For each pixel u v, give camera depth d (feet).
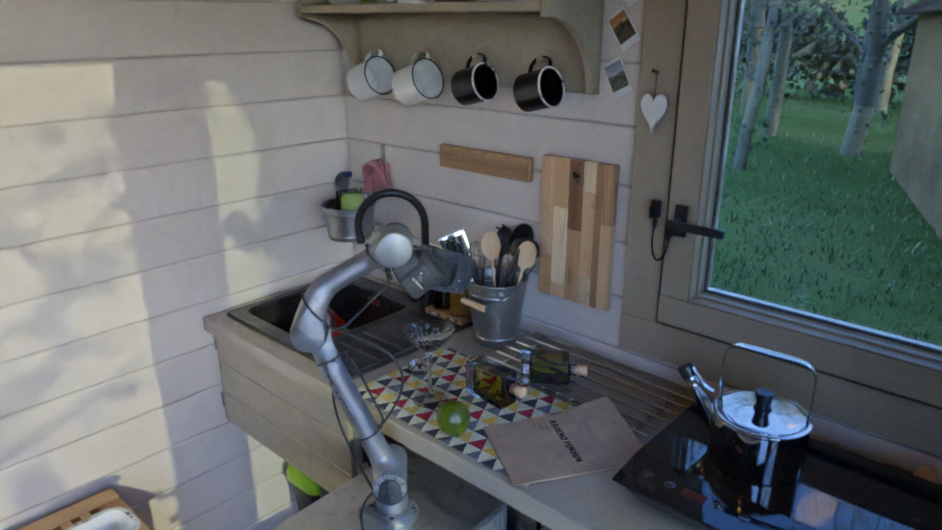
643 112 5.042
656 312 5.443
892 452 4.547
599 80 5.322
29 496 5.932
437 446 4.731
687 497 3.929
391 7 5.656
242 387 6.794
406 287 4.035
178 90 6.120
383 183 7.212
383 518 4.514
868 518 3.718
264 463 7.782
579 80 5.406
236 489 7.572
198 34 6.140
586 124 5.519
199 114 6.314
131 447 6.542
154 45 5.880
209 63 6.274
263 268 7.200
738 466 4.014
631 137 5.278
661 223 5.219
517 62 5.763
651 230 5.291
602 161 5.503
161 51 5.936
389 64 6.749
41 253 5.582
